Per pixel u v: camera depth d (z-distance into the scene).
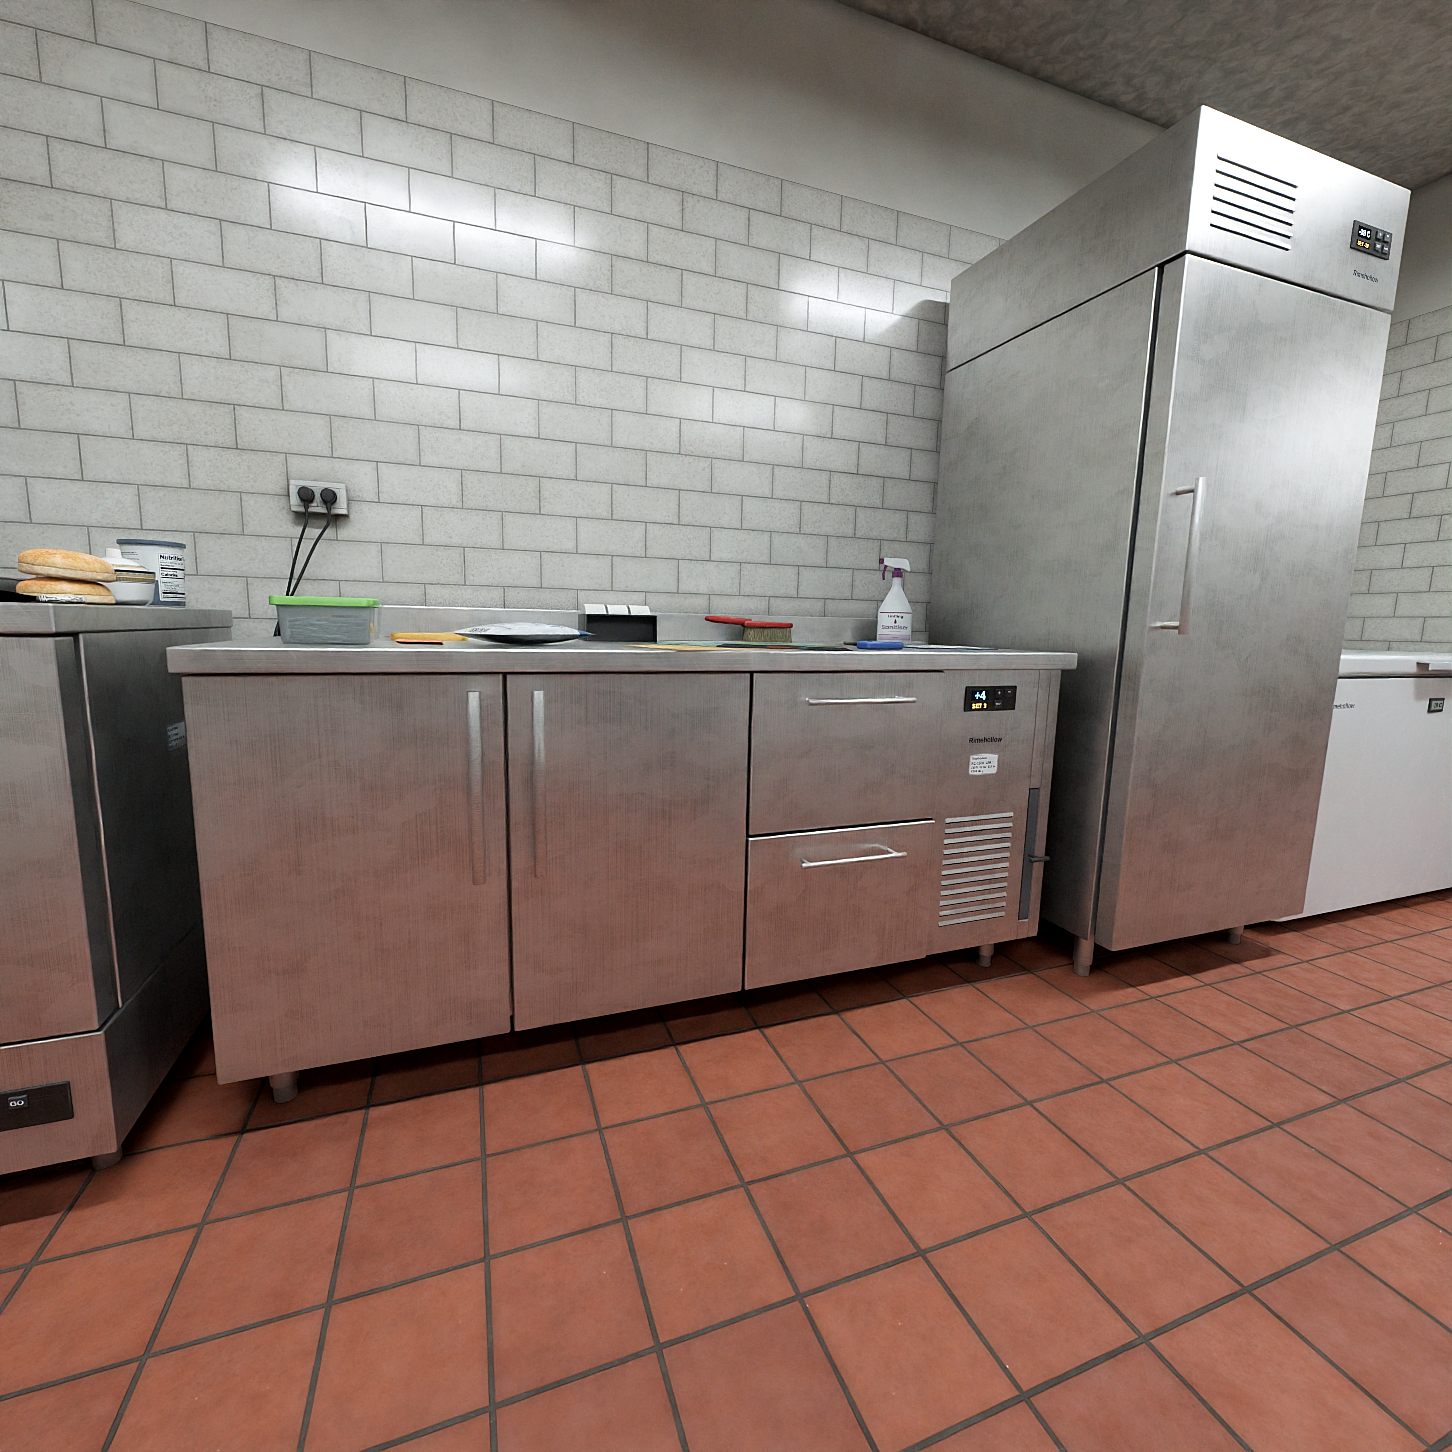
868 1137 1.233
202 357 1.582
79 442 1.527
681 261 1.925
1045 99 2.257
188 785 1.339
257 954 1.142
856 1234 1.036
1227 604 1.649
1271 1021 1.632
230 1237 1.008
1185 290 1.468
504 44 1.705
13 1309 0.898
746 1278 0.962
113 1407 0.790
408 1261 0.977
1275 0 1.942
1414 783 2.222
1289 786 1.830
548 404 1.855
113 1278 0.942
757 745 1.412
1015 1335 0.892
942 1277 0.970
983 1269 0.984
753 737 1.407
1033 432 1.857
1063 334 1.756
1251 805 1.785
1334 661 1.823
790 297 2.049
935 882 1.647
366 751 1.157
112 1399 0.798
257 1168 1.135
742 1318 0.907
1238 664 1.692
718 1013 1.615
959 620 2.156
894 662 1.473
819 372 2.114
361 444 1.716
